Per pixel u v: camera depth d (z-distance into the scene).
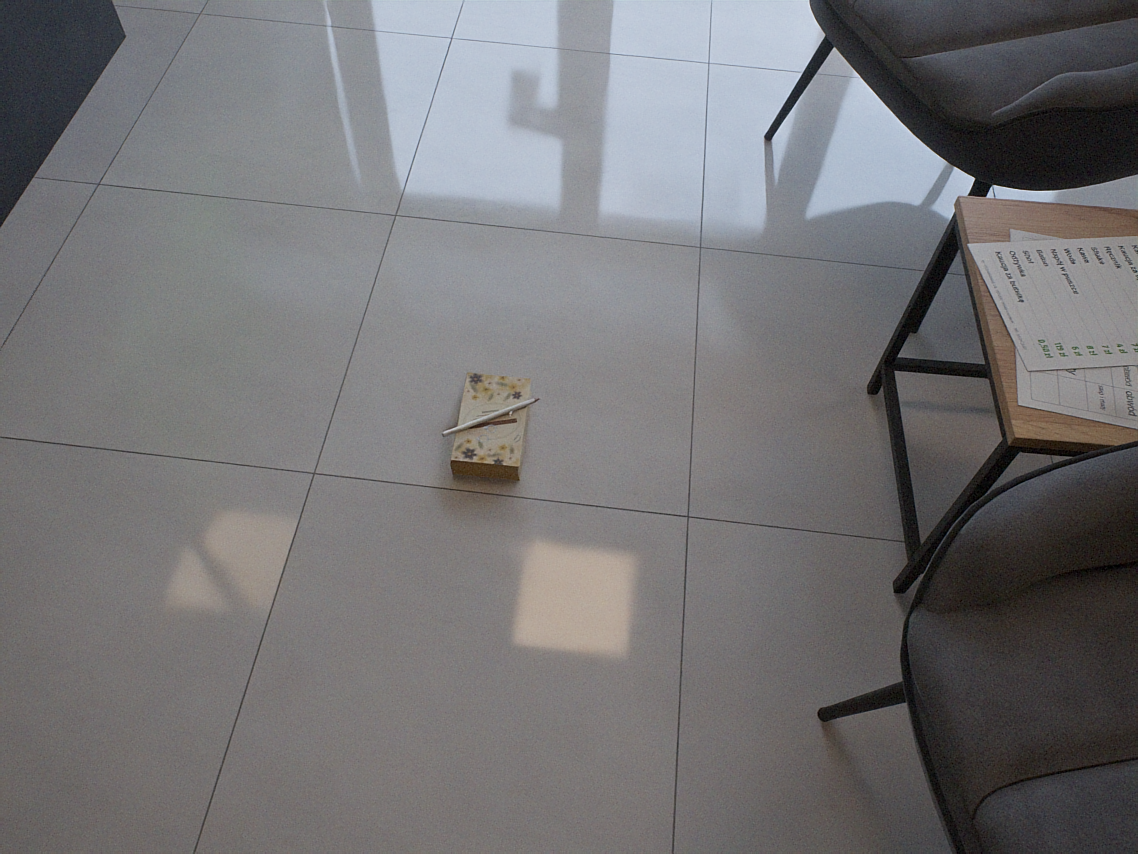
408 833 1.177
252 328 1.636
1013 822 0.777
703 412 1.565
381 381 1.580
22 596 1.340
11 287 1.672
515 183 1.872
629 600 1.367
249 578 1.367
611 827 1.189
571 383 1.590
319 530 1.416
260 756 1.225
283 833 1.172
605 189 1.870
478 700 1.276
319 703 1.267
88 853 1.152
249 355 1.602
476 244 1.771
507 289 1.708
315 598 1.353
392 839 1.173
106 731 1.236
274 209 1.807
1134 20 1.485
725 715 1.275
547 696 1.282
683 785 1.221
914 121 1.443
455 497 1.456
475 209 1.825
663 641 1.333
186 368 1.582
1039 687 0.832
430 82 2.049
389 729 1.250
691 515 1.452
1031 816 0.777
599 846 1.176
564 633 1.335
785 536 1.436
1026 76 1.359
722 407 1.572
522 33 2.164
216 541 1.400
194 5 2.185
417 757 1.230
